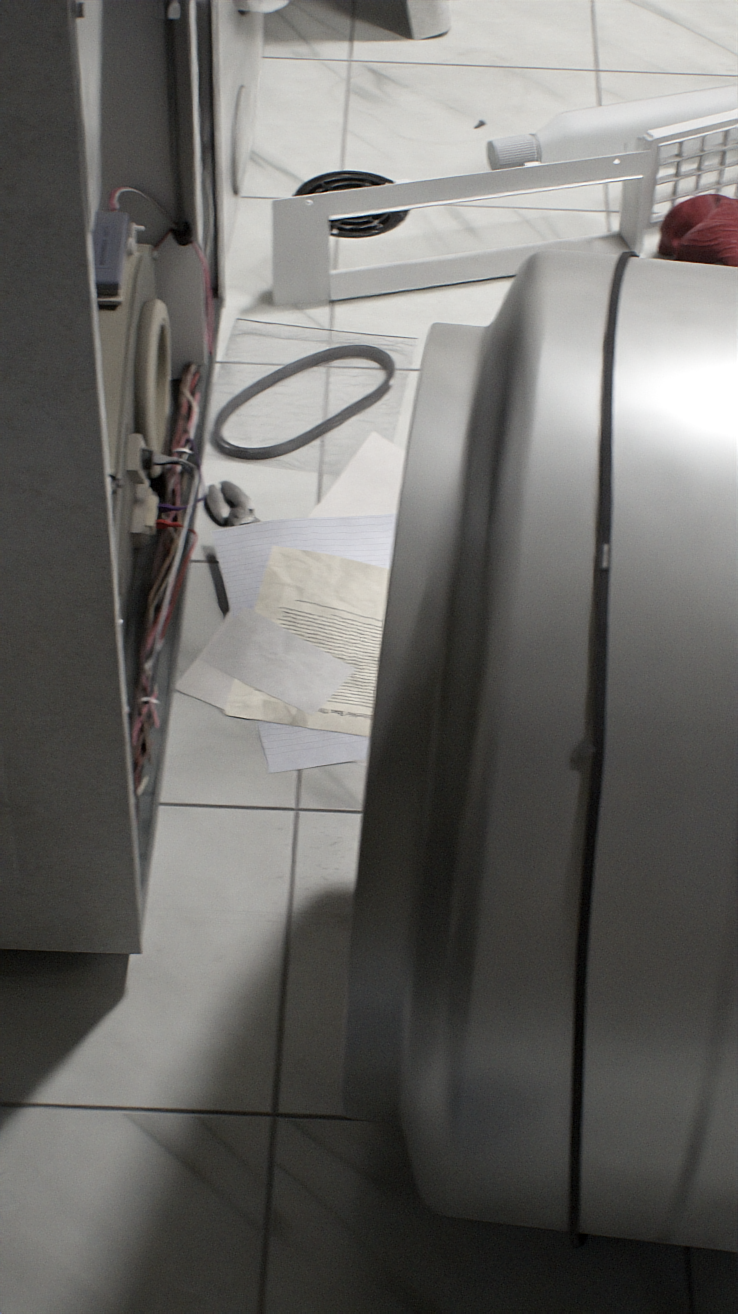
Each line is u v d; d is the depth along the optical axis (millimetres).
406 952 1304
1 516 1446
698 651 1215
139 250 2094
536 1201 1368
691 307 1354
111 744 1597
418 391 1366
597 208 2565
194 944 1813
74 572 1479
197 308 2201
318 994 1782
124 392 1921
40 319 1334
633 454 1259
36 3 1187
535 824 1216
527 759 1214
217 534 2129
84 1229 1630
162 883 1857
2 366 1359
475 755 1220
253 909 1840
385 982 1317
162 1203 1646
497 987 1243
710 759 1209
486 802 1217
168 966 1797
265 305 2419
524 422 1272
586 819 1214
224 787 1933
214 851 1882
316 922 1833
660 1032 1245
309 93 2721
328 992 1784
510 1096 1282
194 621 2075
